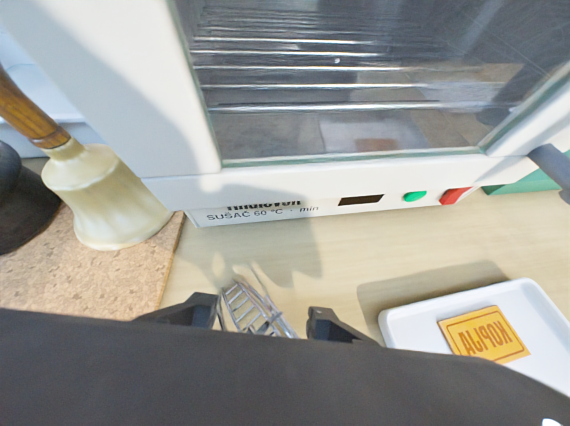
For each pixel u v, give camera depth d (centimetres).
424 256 16.9
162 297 13.9
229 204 11.6
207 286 14.5
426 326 13.7
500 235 18.6
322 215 17.5
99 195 12.6
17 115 9.3
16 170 13.4
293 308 14.1
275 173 9.8
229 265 15.4
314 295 14.7
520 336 13.7
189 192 10.1
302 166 10.0
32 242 15.0
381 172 11.0
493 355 12.8
